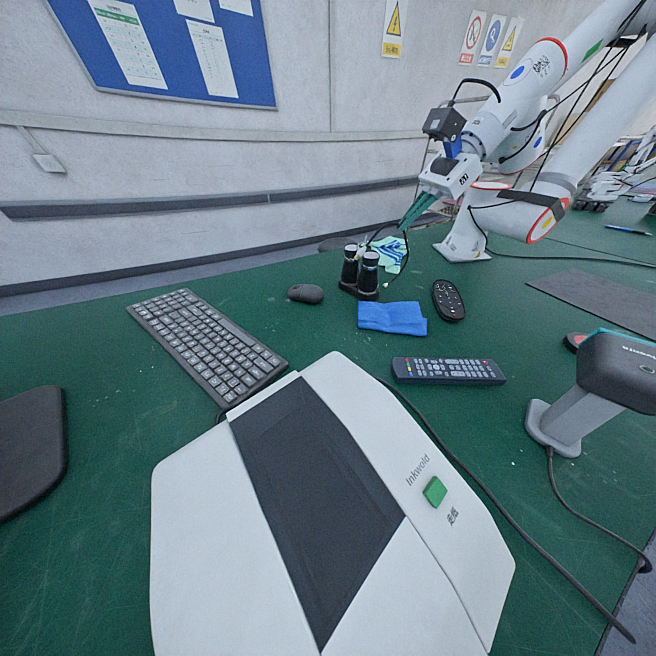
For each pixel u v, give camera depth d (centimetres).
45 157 156.5
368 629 13.7
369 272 56.2
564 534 27.6
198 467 18.0
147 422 36.0
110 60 149.5
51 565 25.7
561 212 61.4
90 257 195.8
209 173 199.1
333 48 194.3
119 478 30.8
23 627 23.2
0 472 30.7
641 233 96.1
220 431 20.3
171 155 182.7
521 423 36.7
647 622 75.7
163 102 167.2
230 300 60.5
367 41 204.5
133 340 49.0
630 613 76.5
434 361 42.5
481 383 40.8
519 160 51.8
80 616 23.3
